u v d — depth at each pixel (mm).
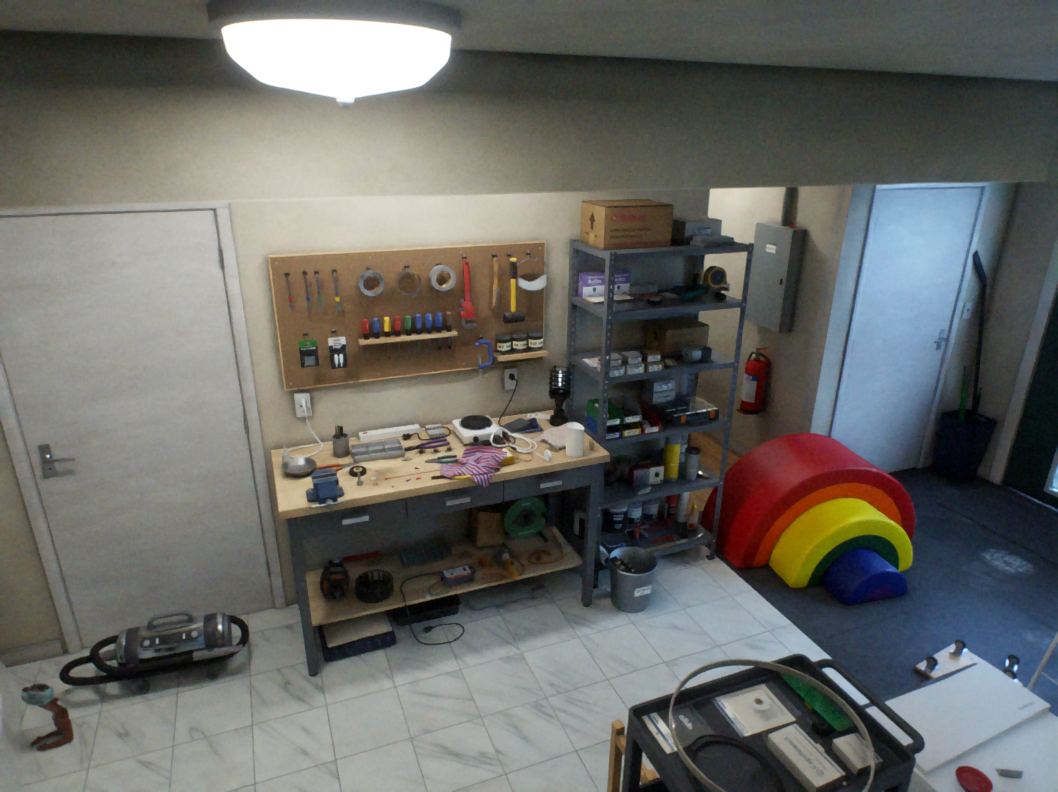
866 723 1942
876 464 5038
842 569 3771
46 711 2984
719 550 4181
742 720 1968
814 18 959
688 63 1603
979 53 1352
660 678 3204
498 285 3414
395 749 2825
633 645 3408
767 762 1835
